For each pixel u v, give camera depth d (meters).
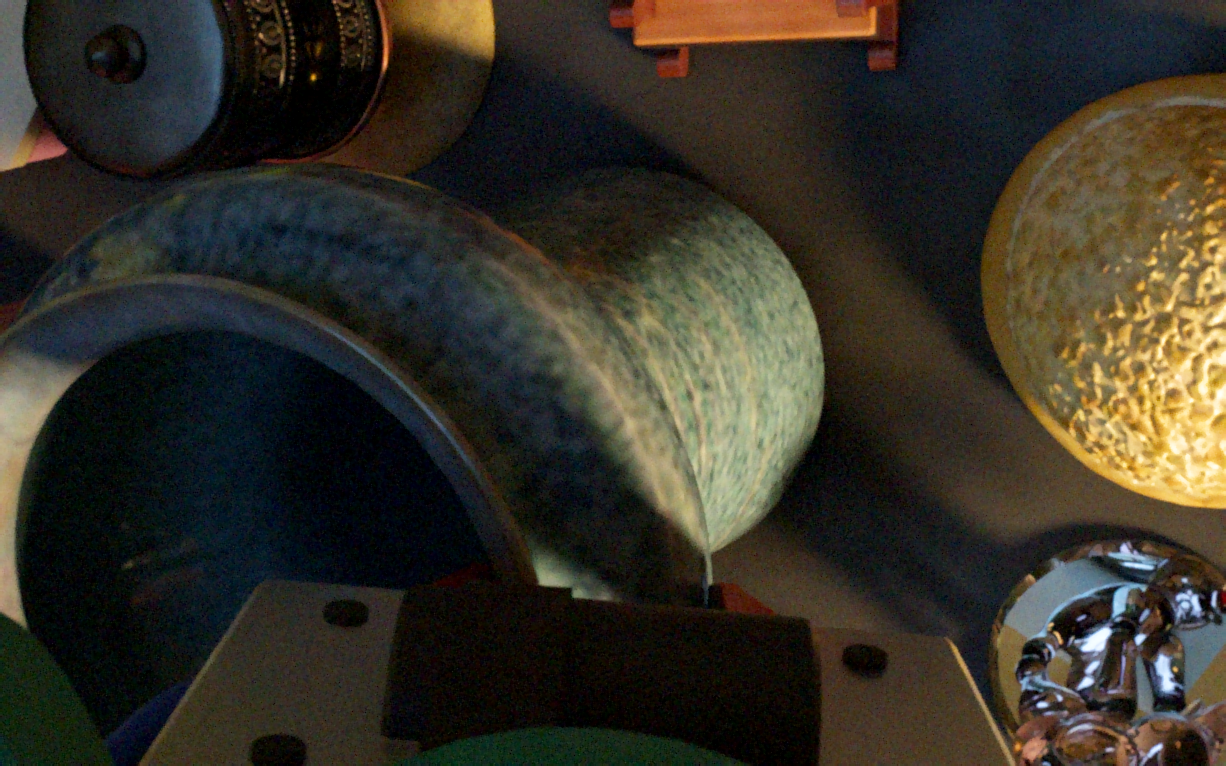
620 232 0.412
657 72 0.467
